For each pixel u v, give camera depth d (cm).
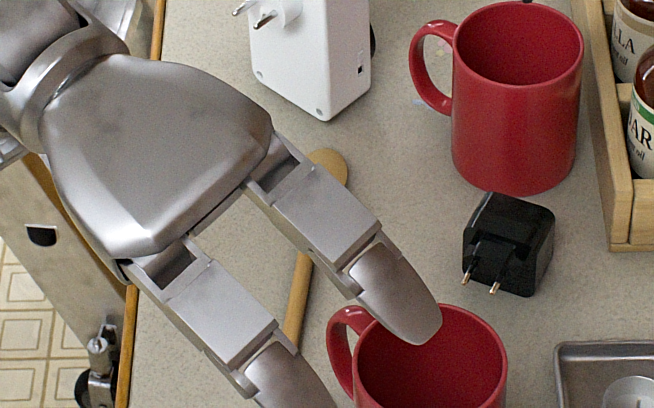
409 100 123.0
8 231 200.9
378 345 98.1
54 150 72.5
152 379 106.9
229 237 114.8
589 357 105.9
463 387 101.4
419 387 102.4
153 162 71.1
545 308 109.3
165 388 106.4
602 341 105.3
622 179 109.2
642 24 113.7
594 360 105.8
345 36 117.4
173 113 72.2
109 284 204.8
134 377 107.1
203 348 69.7
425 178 117.6
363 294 70.8
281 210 70.8
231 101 72.5
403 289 71.1
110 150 71.7
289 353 69.6
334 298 110.7
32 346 224.3
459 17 128.9
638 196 108.8
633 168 112.2
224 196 70.9
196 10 130.9
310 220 70.7
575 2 125.7
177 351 108.4
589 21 119.7
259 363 69.2
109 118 72.5
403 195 116.7
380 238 71.4
